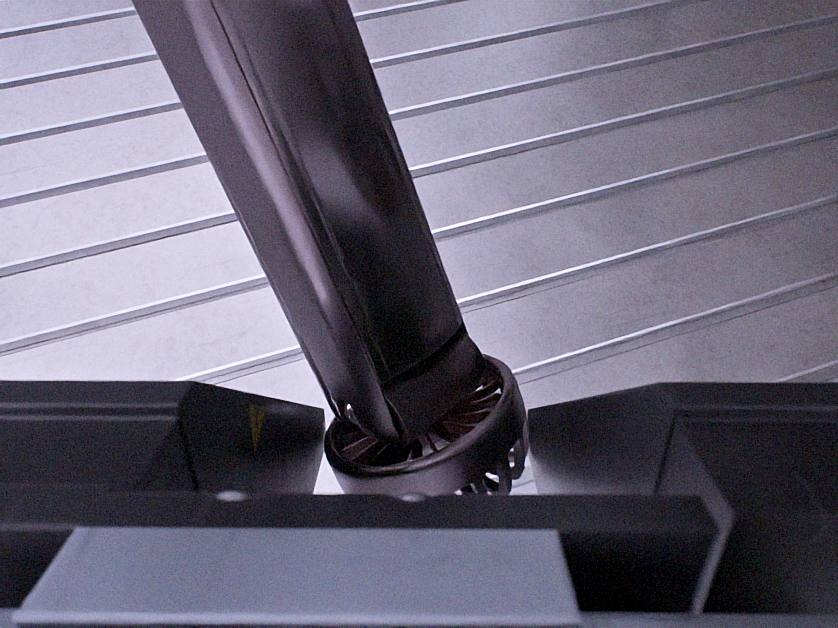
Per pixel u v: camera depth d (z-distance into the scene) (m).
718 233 0.418
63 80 0.444
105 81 0.445
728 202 0.419
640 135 0.443
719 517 0.054
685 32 0.492
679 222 0.410
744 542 0.053
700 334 0.374
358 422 0.139
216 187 0.408
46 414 0.064
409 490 0.128
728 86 0.468
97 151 0.417
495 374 0.157
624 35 0.488
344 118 0.112
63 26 0.475
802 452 0.059
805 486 0.055
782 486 0.055
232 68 0.102
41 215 0.393
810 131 0.451
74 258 0.394
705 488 0.057
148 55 0.461
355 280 0.119
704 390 0.066
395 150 0.124
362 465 0.133
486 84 0.459
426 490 0.128
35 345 0.367
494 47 0.476
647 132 0.444
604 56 0.477
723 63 0.479
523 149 0.444
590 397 0.095
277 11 0.102
